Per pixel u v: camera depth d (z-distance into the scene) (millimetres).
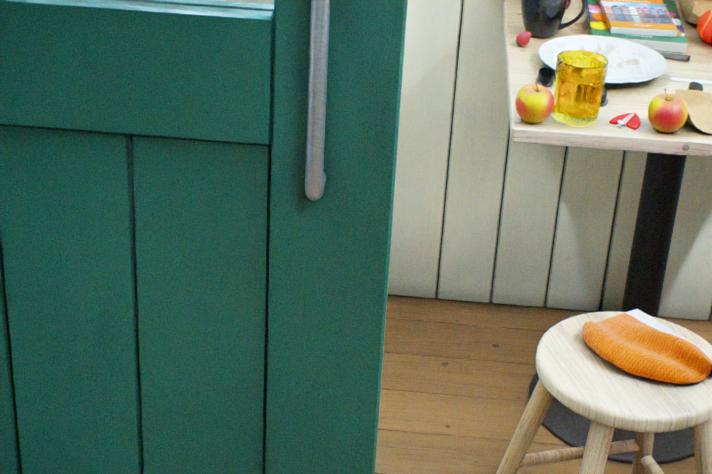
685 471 2507
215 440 1565
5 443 1592
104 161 1403
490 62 2738
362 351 1480
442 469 2477
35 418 1571
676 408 1911
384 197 1388
